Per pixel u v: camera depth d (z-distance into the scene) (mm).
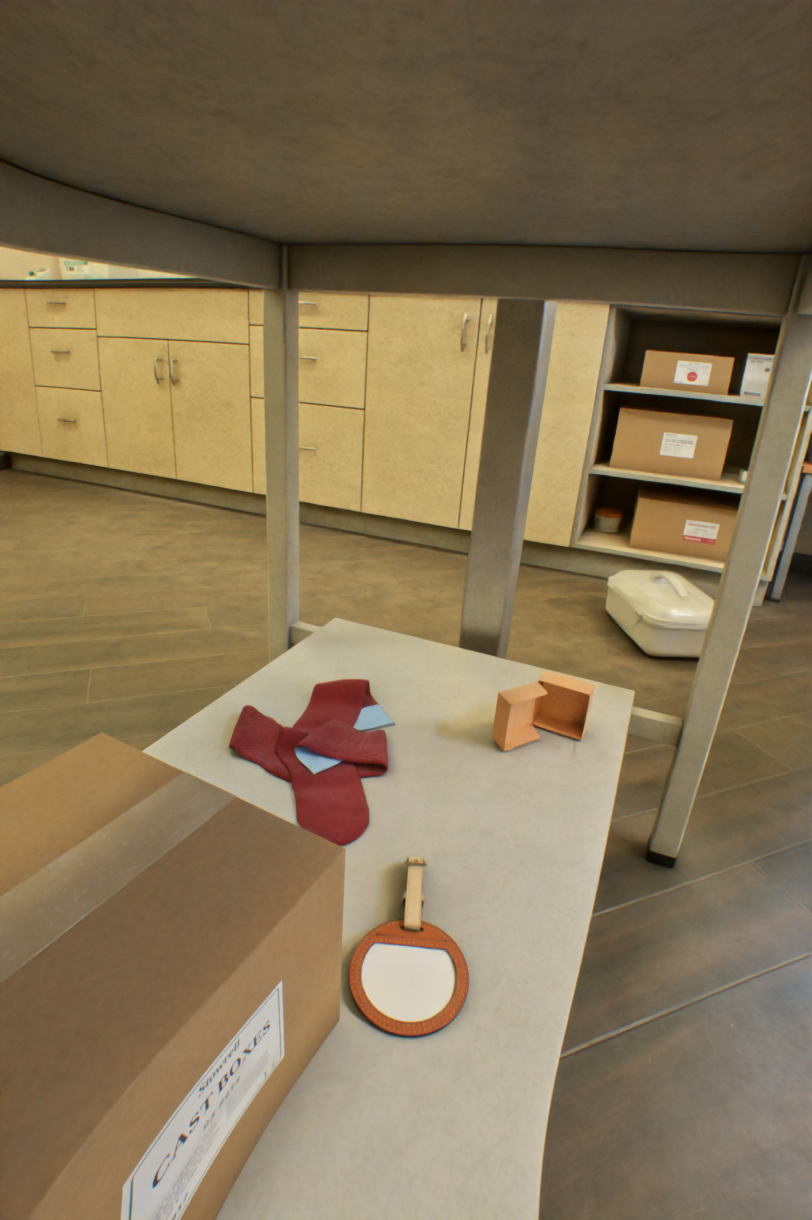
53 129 428
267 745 729
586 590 2055
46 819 383
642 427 2021
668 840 923
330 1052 416
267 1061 351
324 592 1892
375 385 2239
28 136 451
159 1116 271
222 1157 331
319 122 371
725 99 314
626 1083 642
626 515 2582
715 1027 703
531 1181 360
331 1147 366
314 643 994
